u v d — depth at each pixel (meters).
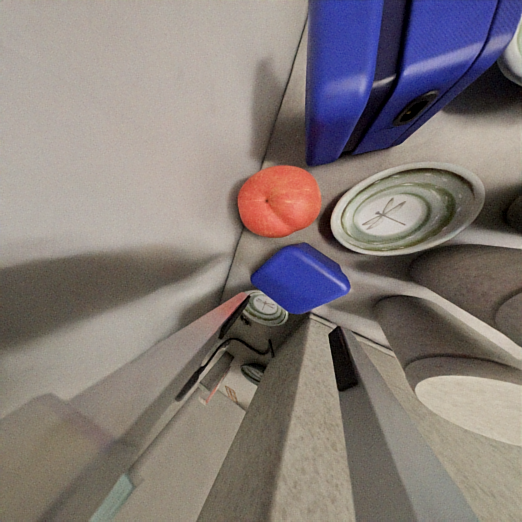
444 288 0.096
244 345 0.335
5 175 0.052
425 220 0.116
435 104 0.074
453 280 0.090
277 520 0.059
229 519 0.077
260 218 0.115
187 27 0.067
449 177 0.097
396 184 0.115
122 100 0.064
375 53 0.060
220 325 0.060
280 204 0.104
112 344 0.137
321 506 0.065
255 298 0.244
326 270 0.106
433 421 0.110
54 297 0.083
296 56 0.120
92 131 0.062
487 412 0.073
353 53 0.060
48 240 0.069
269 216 0.112
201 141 0.100
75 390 0.132
